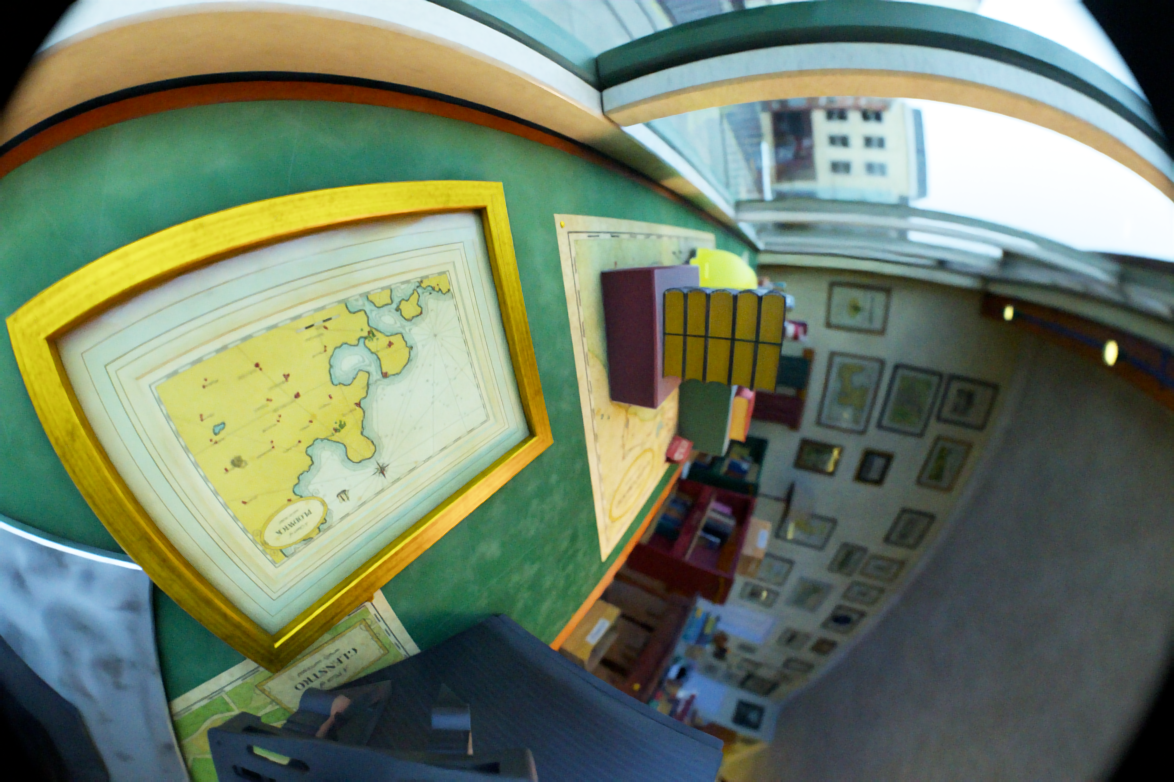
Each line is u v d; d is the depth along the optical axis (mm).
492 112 243
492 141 218
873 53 87
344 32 72
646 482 698
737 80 164
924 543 2277
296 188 118
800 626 3822
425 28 95
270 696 123
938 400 1880
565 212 318
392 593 224
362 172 147
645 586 1595
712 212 779
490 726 187
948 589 1711
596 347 422
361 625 198
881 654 2413
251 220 95
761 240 1572
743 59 149
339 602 167
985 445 1613
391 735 150
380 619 213
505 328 273
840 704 2689
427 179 186
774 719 4560
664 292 388
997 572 1116
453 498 252
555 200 301
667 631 1328
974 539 1565
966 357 1581
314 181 125
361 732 103
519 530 356
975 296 1359
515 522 348
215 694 87
